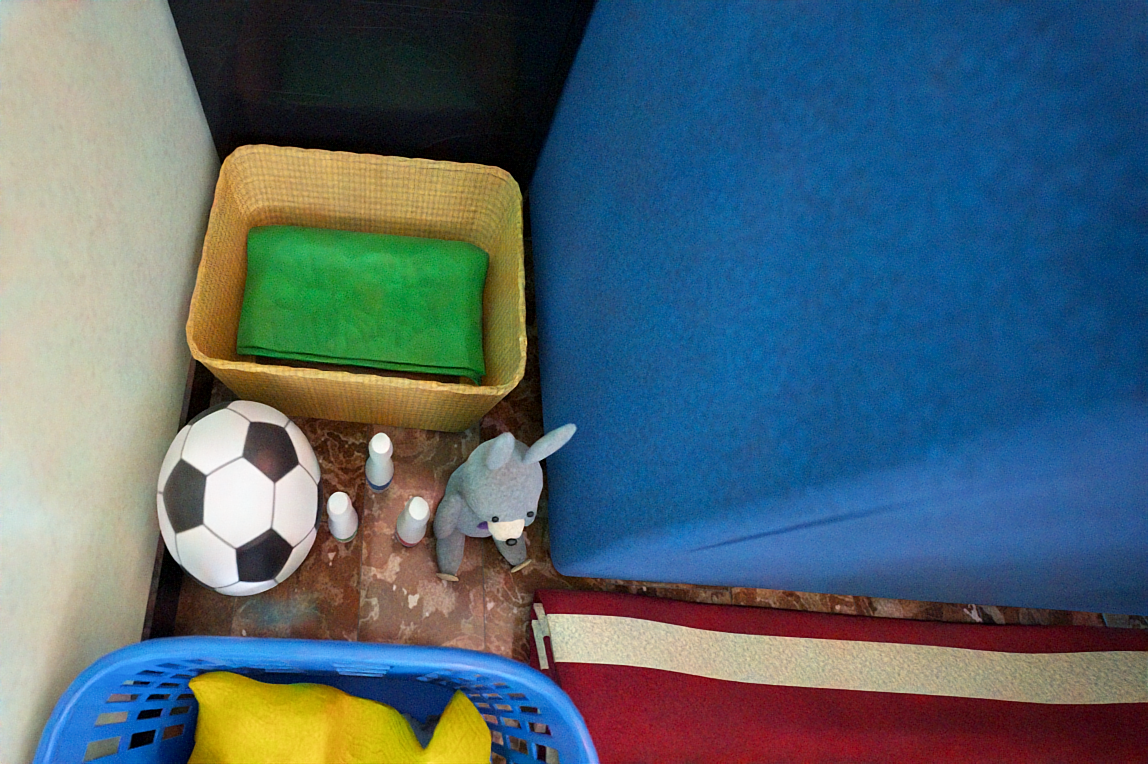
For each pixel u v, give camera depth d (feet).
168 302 1.852
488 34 1.693
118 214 1.482
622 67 1.410
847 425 0.706
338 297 2.072
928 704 1.721
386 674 1.654
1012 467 0.546
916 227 0.616
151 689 1.448
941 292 0.585
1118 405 0.451
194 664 1.417
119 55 1.451
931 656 1.827
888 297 0.646
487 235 2.246
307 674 1.861
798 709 1.668
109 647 1.536
